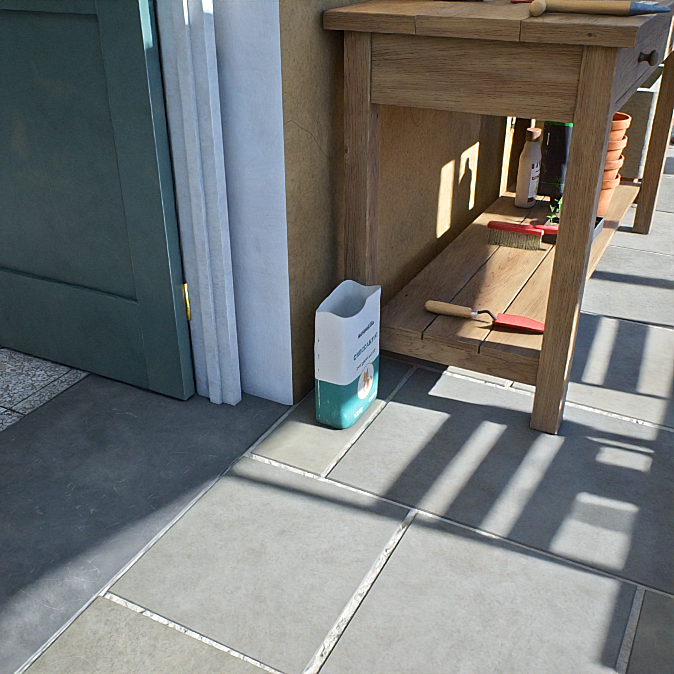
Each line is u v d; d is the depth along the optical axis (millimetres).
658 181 2685
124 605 1298
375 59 1538
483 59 1440
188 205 1621
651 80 3249
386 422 1758
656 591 1319
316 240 1724
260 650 1214
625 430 1727
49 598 1307
